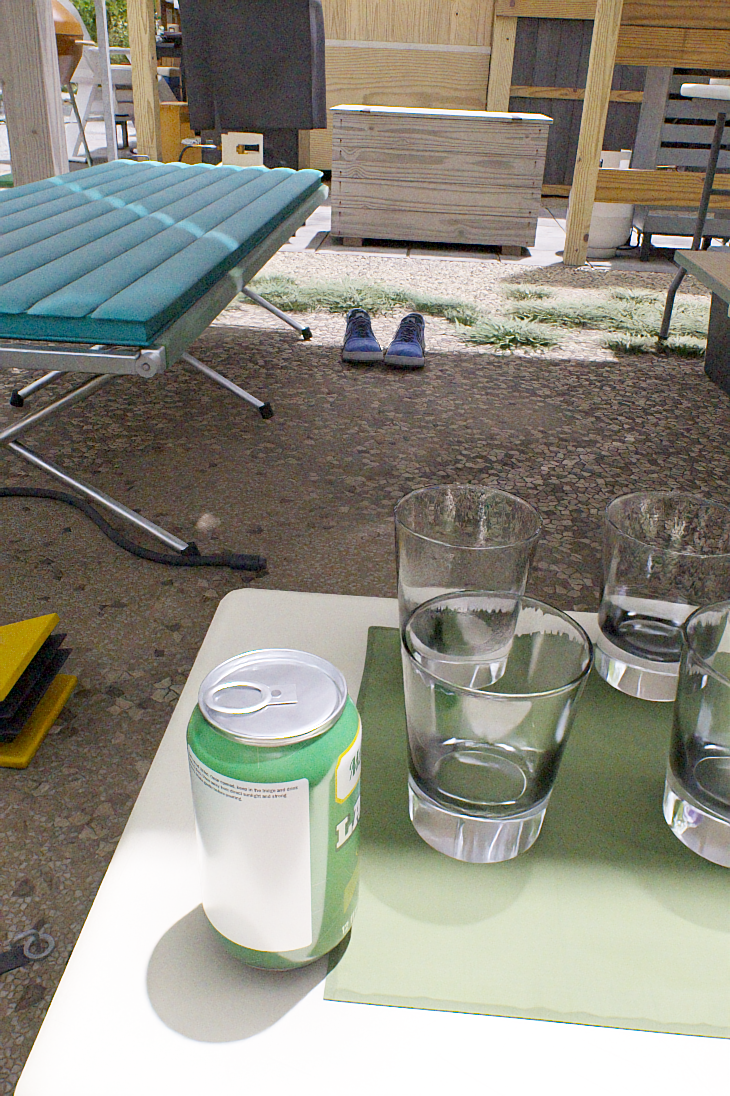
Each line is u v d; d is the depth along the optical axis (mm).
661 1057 344
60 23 4071
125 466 1849
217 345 2679
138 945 378
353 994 361
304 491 1778
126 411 2144
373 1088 329
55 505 1672
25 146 2884
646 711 531
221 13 3968
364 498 1765
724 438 2164
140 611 1365
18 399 2128
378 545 1586
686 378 2593
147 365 1103
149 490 1748
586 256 4270
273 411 2185
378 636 590
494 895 407
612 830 446
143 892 402
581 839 439
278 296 3225
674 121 4257
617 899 408
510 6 5764
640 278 3857
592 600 1458
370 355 2514
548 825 447
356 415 2181
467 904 402
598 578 1523
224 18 3975
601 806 460
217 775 318
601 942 388
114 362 1106
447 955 379
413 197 4126
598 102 3757
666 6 3661
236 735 313
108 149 2906
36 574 1450
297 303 3114
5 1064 745
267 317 3005
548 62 5936
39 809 999
